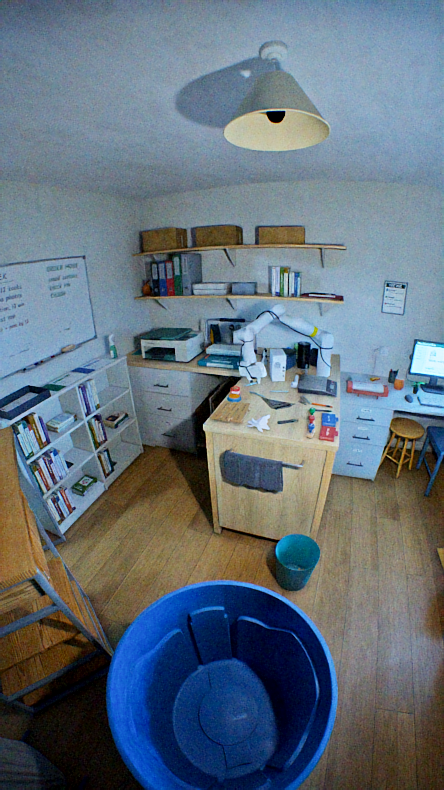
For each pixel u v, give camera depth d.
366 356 2.489
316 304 2.455
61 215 1.770
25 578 0.676
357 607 1.377
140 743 0.509
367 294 2.262
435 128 0.895
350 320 2.409
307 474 1.468
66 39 0.459
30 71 0.539
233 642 1.092
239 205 2.286
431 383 2.232
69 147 1.111
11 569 0.669
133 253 2.636
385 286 2.167
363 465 2.276
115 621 1.350
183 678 1.059
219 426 1.542
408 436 2.134
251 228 2.347
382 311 2.268
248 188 2.194
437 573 1.472
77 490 2.146
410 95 0.707
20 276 1.582
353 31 0.471
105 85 0.687
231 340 2.883
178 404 2.552
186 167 1.684
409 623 1.233
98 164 1.419
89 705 0.939
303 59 0.606
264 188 2.154
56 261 1.825
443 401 1.977
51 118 0.817
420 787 0.605
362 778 0.670
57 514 1.845
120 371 2.470
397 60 0.549
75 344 2.154
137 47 0.535
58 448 2.089
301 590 1.521
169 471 2.577
